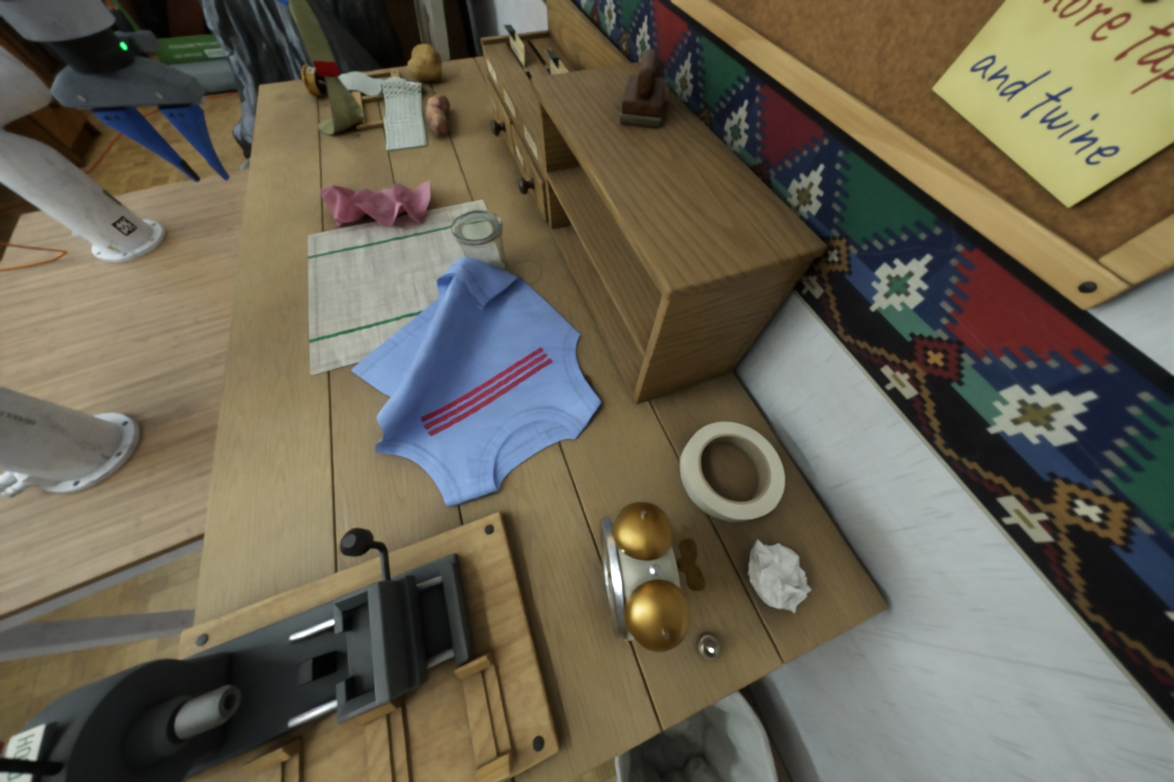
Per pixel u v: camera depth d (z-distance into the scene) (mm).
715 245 298
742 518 375
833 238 306
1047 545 233
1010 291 212
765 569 343
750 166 366
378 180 683
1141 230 159
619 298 412
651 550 261
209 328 667
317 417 446
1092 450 201
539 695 309
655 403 466
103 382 608
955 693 331
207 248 768
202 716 237
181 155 1974
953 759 355
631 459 429
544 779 296
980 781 334
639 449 435
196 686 275
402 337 503
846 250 299
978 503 264
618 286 421
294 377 473
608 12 525
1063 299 194
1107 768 240
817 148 295
